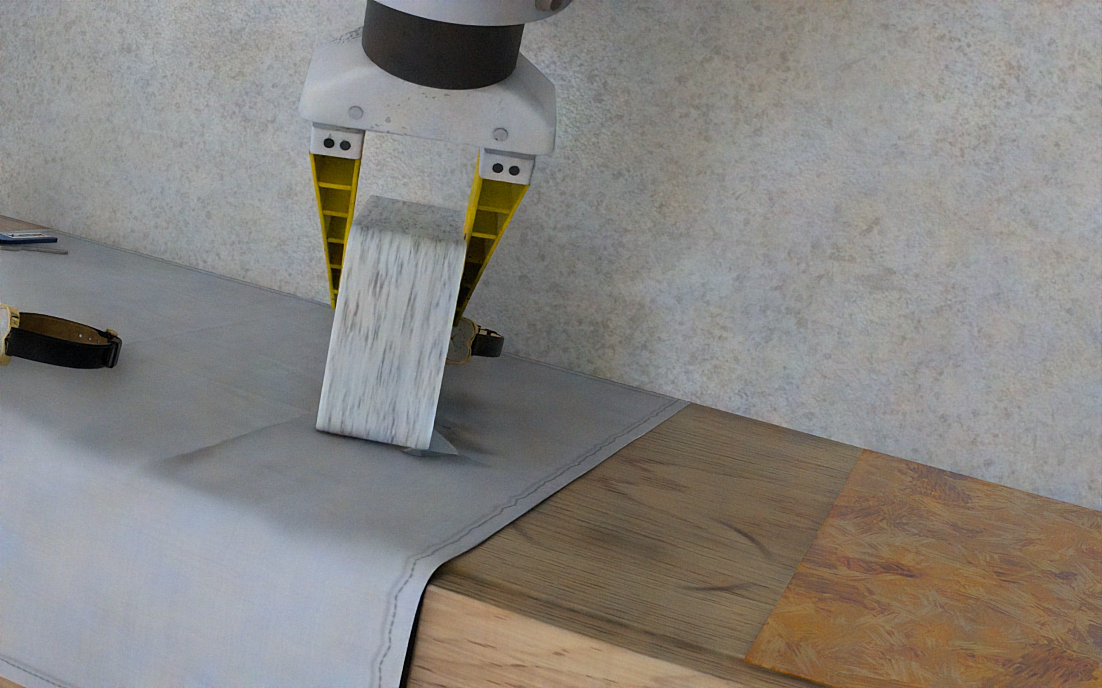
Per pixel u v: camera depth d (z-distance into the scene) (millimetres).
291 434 552
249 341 701
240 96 863
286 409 587
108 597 465
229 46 862
